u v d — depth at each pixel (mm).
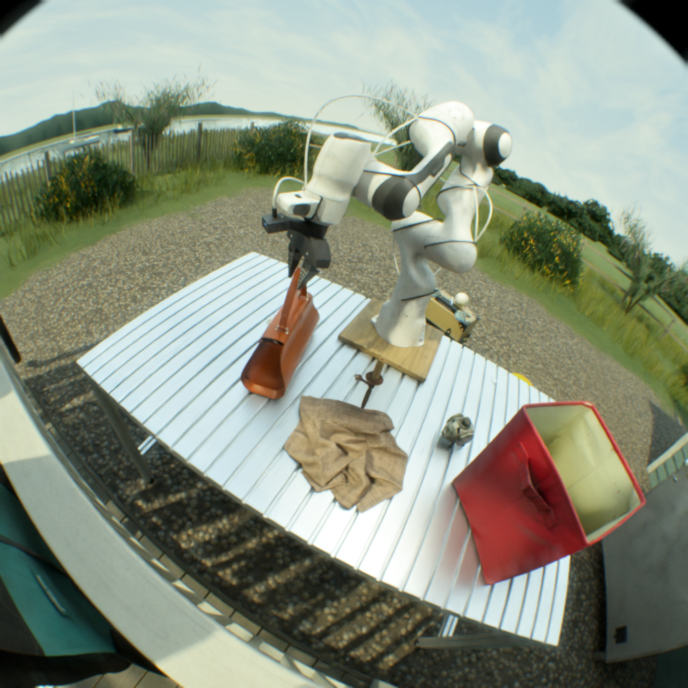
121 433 948
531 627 465
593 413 545
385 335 957
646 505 1059
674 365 4938
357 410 746
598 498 507
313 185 489
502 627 467
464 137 537
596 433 532
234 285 1049
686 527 734
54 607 218
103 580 266
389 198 487
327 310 1041
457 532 608
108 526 313
